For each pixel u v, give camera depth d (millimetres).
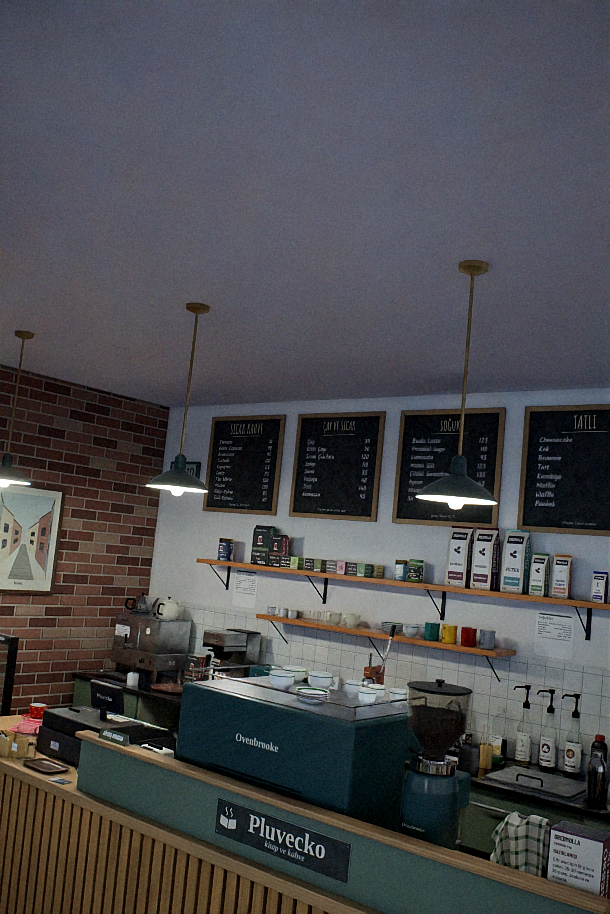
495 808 3818
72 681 5840
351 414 5405
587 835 2116
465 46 1630
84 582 5914
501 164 2100
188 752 2918
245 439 5958
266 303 3509
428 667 4828
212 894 2650
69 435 5813
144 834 2834
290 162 2205
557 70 1677
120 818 2915
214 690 2892
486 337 3698
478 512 4767
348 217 2531
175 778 2836
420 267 2902
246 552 5823
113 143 2187
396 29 1599
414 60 1695
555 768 4295
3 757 3451
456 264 2838
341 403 5500
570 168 2083
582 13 1494
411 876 2251
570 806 3622
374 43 1651
